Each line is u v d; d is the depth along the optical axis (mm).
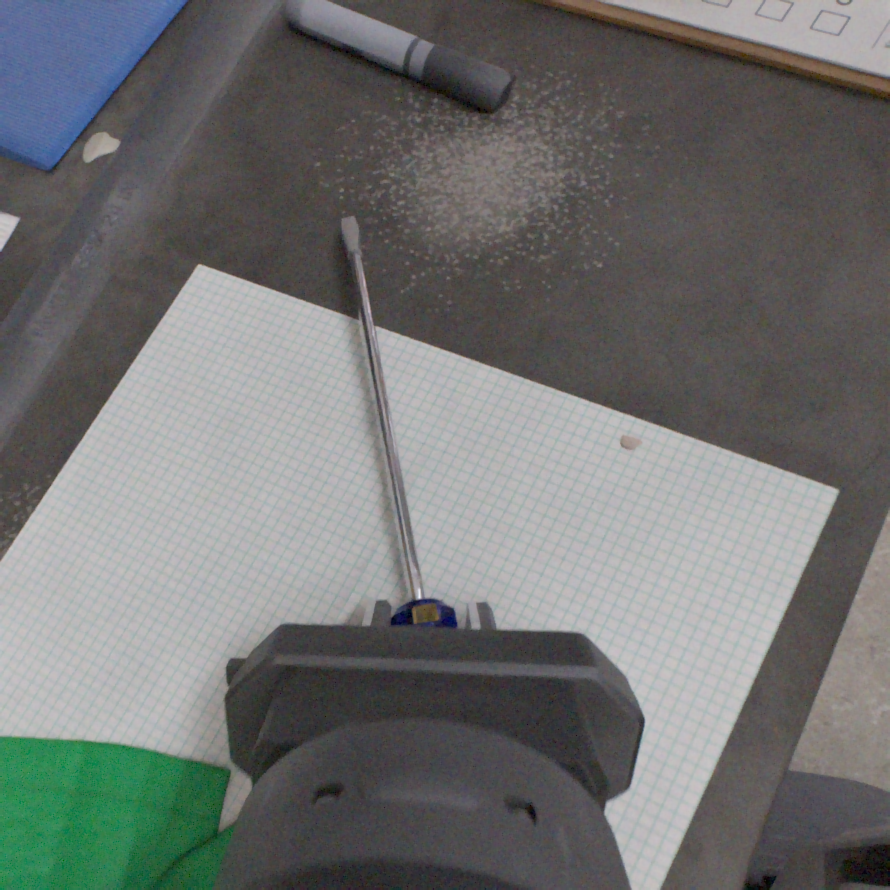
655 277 325
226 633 311
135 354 359
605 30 367
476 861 114
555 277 333
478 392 323
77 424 353
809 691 270
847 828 903
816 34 341
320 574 311
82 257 374
